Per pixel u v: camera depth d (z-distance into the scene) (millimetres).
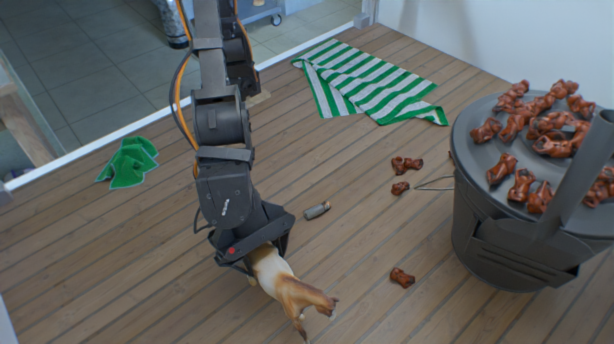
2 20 3505
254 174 892
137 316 674
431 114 1016
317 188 859
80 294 704
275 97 1084
